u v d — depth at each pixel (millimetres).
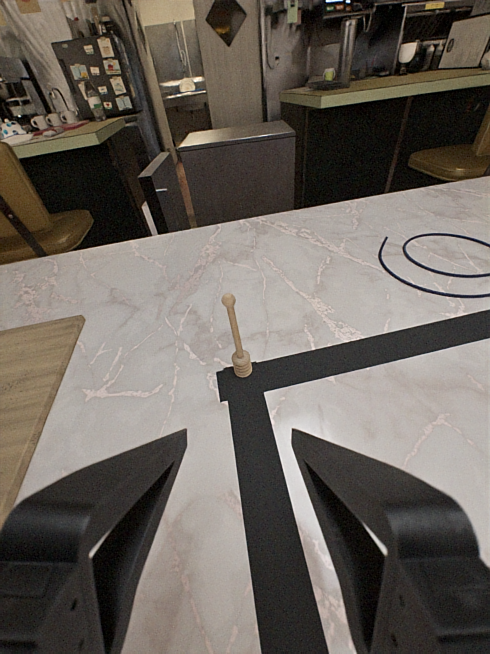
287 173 1164
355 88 1217
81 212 1196
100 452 240
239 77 2623
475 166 1089
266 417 247
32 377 299
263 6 2286
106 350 335
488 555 163
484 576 52
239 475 214
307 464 112
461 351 276
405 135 1496
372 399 249
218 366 297
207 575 172
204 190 1205
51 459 240
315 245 469
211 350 316
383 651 60
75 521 57
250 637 150
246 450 228
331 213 560
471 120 1499
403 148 1544
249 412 253
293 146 1091
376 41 2464
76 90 2060
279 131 1090
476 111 1470
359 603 73
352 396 253
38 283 481
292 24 2395
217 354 310
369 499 65
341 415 241
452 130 1520
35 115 2325
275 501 198
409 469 203
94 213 1493
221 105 2753
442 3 2118
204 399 269
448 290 346
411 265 395
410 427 226
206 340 329
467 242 424
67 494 64
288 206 1268
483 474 195
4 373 308
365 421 234
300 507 194
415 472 201
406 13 2194
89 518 57
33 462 240
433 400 241
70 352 333
